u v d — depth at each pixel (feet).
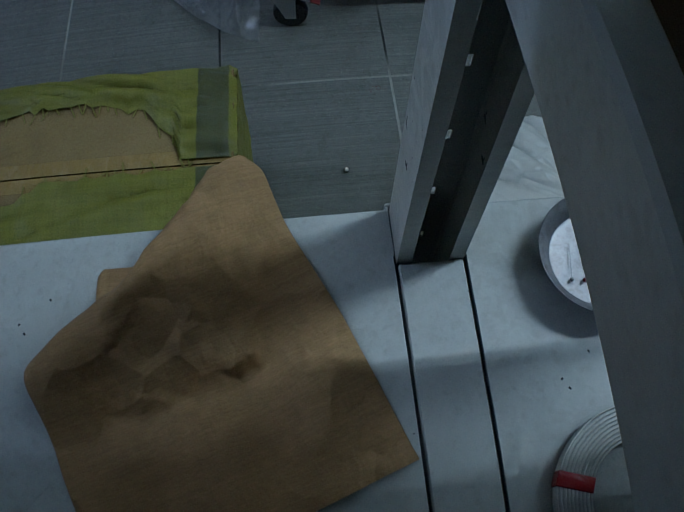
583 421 1.649
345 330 1.712
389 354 1.710
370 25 4.803
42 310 1.729
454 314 1.758
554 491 1.558
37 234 2.932
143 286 1.572
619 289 0.641
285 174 4.288
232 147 3.167
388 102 4.529
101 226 2.975
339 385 1.636
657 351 0.571
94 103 3.259
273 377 1.667
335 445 1.582
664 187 0.554
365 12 4.854
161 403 1.627
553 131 0.773
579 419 1.651
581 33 0.662
